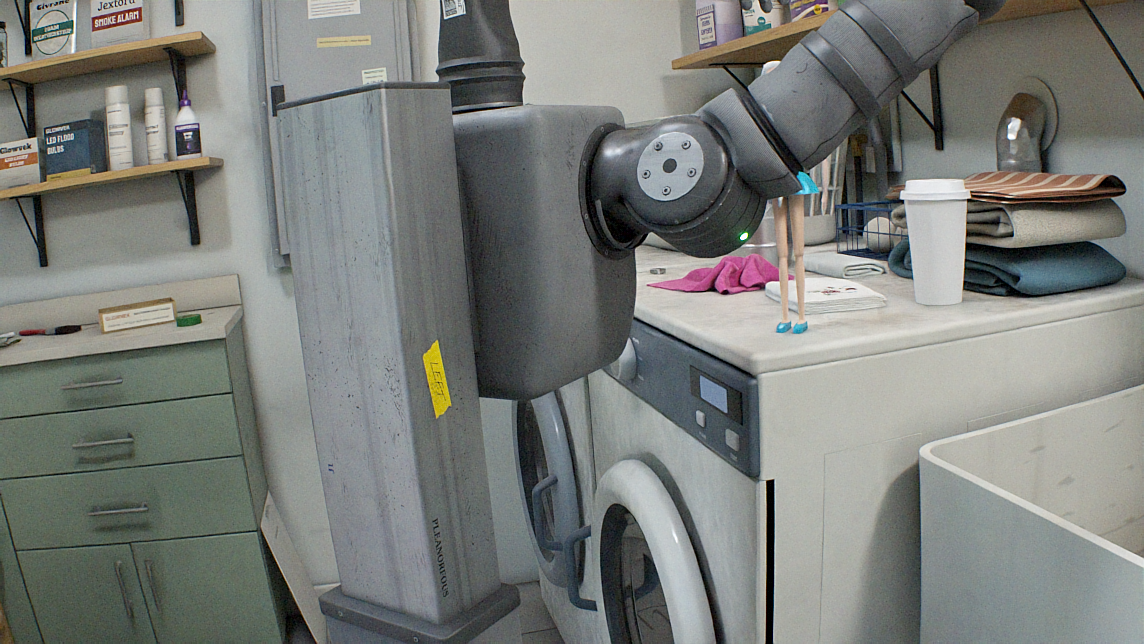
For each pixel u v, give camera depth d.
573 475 1.752
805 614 0.950
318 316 0.642
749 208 0.651
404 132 0.593
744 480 0.941
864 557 0.957
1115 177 1.028
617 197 0.666
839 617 0.962
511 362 0.672
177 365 1.916
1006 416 0.980
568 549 1.487
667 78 2.434
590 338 0.702
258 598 2.034
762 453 0.905
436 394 0.627
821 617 0.956
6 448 1.834
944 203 1.010
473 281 0.677
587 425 1.634
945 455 0.911
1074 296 1.018
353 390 0.636
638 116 2.431
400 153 0.590
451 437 0.642
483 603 0.669
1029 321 0.969
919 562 0.980
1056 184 1.095
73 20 1.930
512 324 0.665
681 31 2.423
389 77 2.149
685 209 0.626
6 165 1.872
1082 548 0.635
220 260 2.227
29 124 2.029
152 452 1.927
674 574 1.090
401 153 0.591
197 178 2.181
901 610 0.985
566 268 0.655
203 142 2.171
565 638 2.128
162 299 2.108
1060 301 0.996
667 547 1.113
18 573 1.876
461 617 0.648
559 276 0.649
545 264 0.643
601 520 1.418
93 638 1.944
